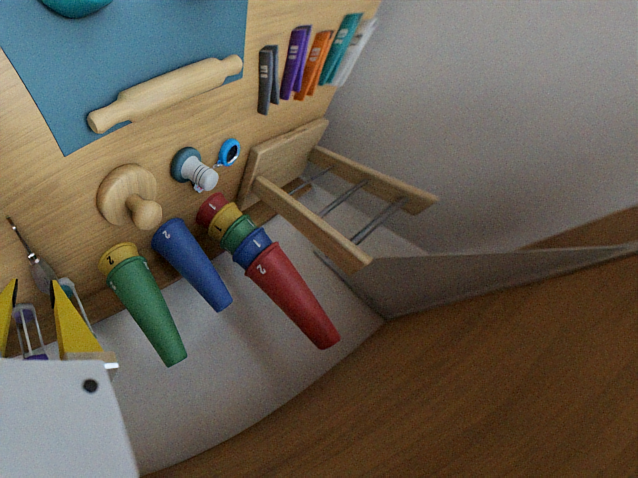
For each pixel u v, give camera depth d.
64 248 0.275
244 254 0.209
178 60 0.111
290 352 0.172
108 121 0.137
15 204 0.209
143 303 0.241
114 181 0.192
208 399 0.216
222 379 0.219
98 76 0.125
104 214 0.222
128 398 0.279
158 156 0.195
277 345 0.190
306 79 0.101
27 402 0.062
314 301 0.124
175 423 0.223
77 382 0.071
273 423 0.128
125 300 0.266
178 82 0.110
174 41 0.098
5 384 0.069
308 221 0.146
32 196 0.206
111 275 0.286
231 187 0.251
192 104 0.147
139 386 0.281
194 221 0.296
